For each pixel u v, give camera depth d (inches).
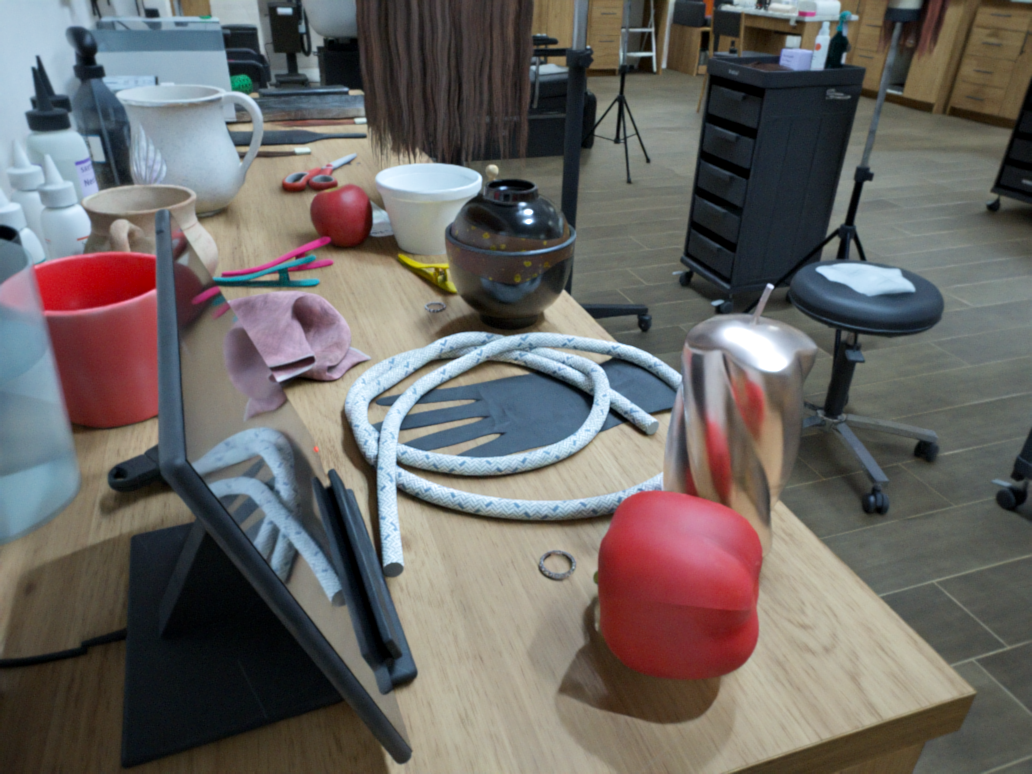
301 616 9.86
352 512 17.01
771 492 16.46
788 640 15.14
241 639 14.49
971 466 82.04
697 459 15.82
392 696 12.72
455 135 36.92
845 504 75.92
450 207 32.17
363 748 12.94
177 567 14.76
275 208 38.89
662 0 320.72
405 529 17.76
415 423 21.61
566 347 24.90
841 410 80.90
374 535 17.56
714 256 115.09
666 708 13.73
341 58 200.91
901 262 135.65
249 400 13.62
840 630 15.40
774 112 100.38
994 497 77.51
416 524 17.92
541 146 197.54
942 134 231.15
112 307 19.09
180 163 35.07
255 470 11.24
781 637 15.21
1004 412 91.84
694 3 322.24
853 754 13.82
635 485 19.39
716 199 119.17
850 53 289.41
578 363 23.64
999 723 54.84
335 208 32.51
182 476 8.26
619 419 22.05
